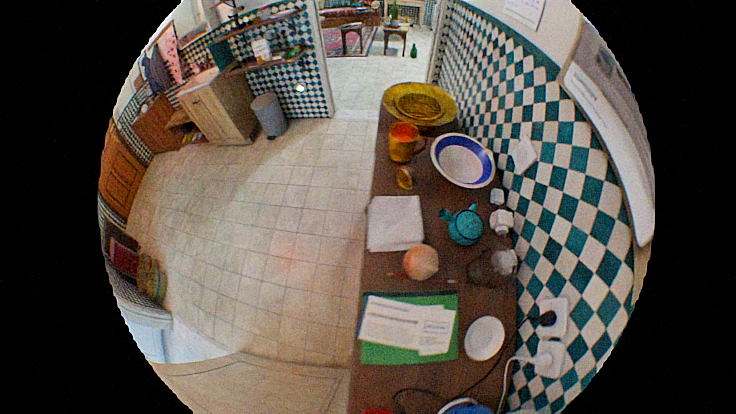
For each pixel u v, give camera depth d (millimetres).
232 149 1743
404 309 385
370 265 438
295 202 1456
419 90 831
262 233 1336
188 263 1180
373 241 456
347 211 1424
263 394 474
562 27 167
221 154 1719
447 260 442
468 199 516
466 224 422
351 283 1195
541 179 359
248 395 424
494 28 465
